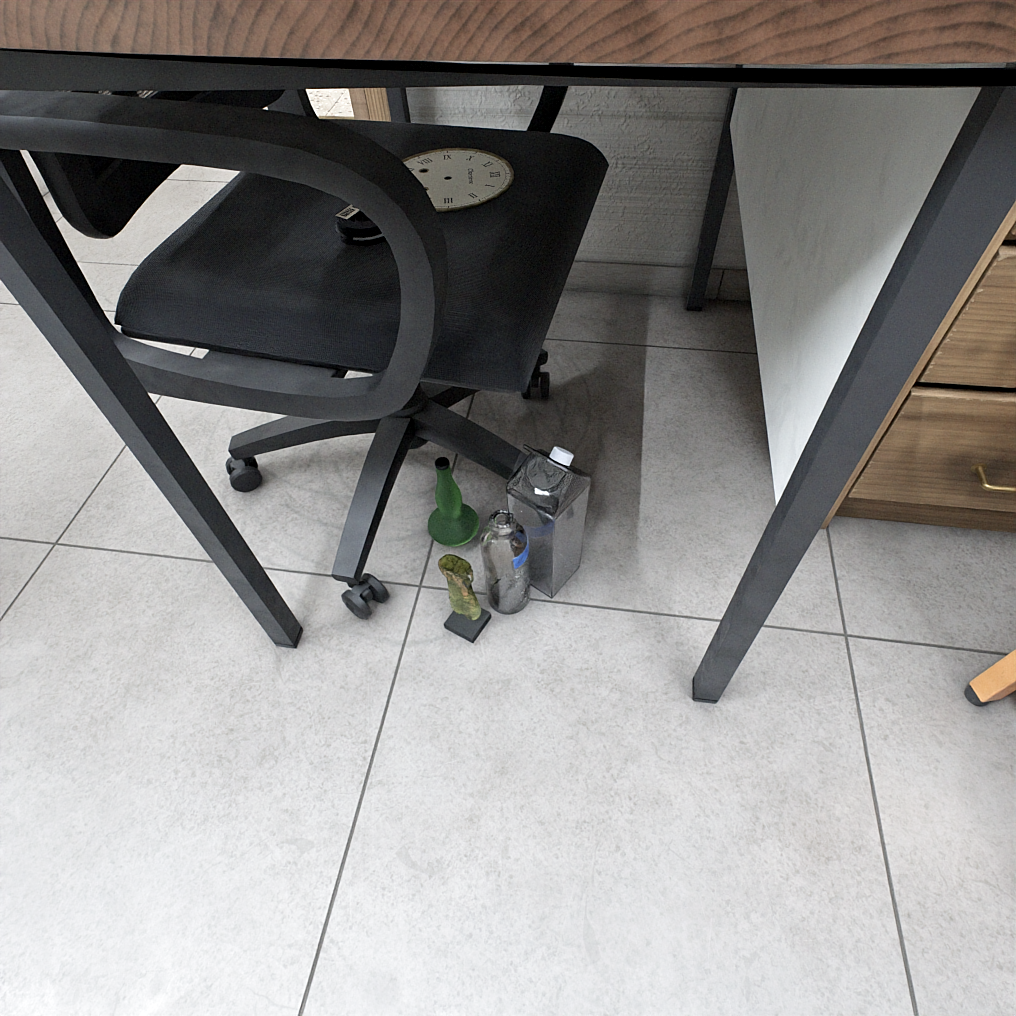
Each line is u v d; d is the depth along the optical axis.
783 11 0.246
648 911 0.690
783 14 0.247
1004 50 0.247
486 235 0.653
